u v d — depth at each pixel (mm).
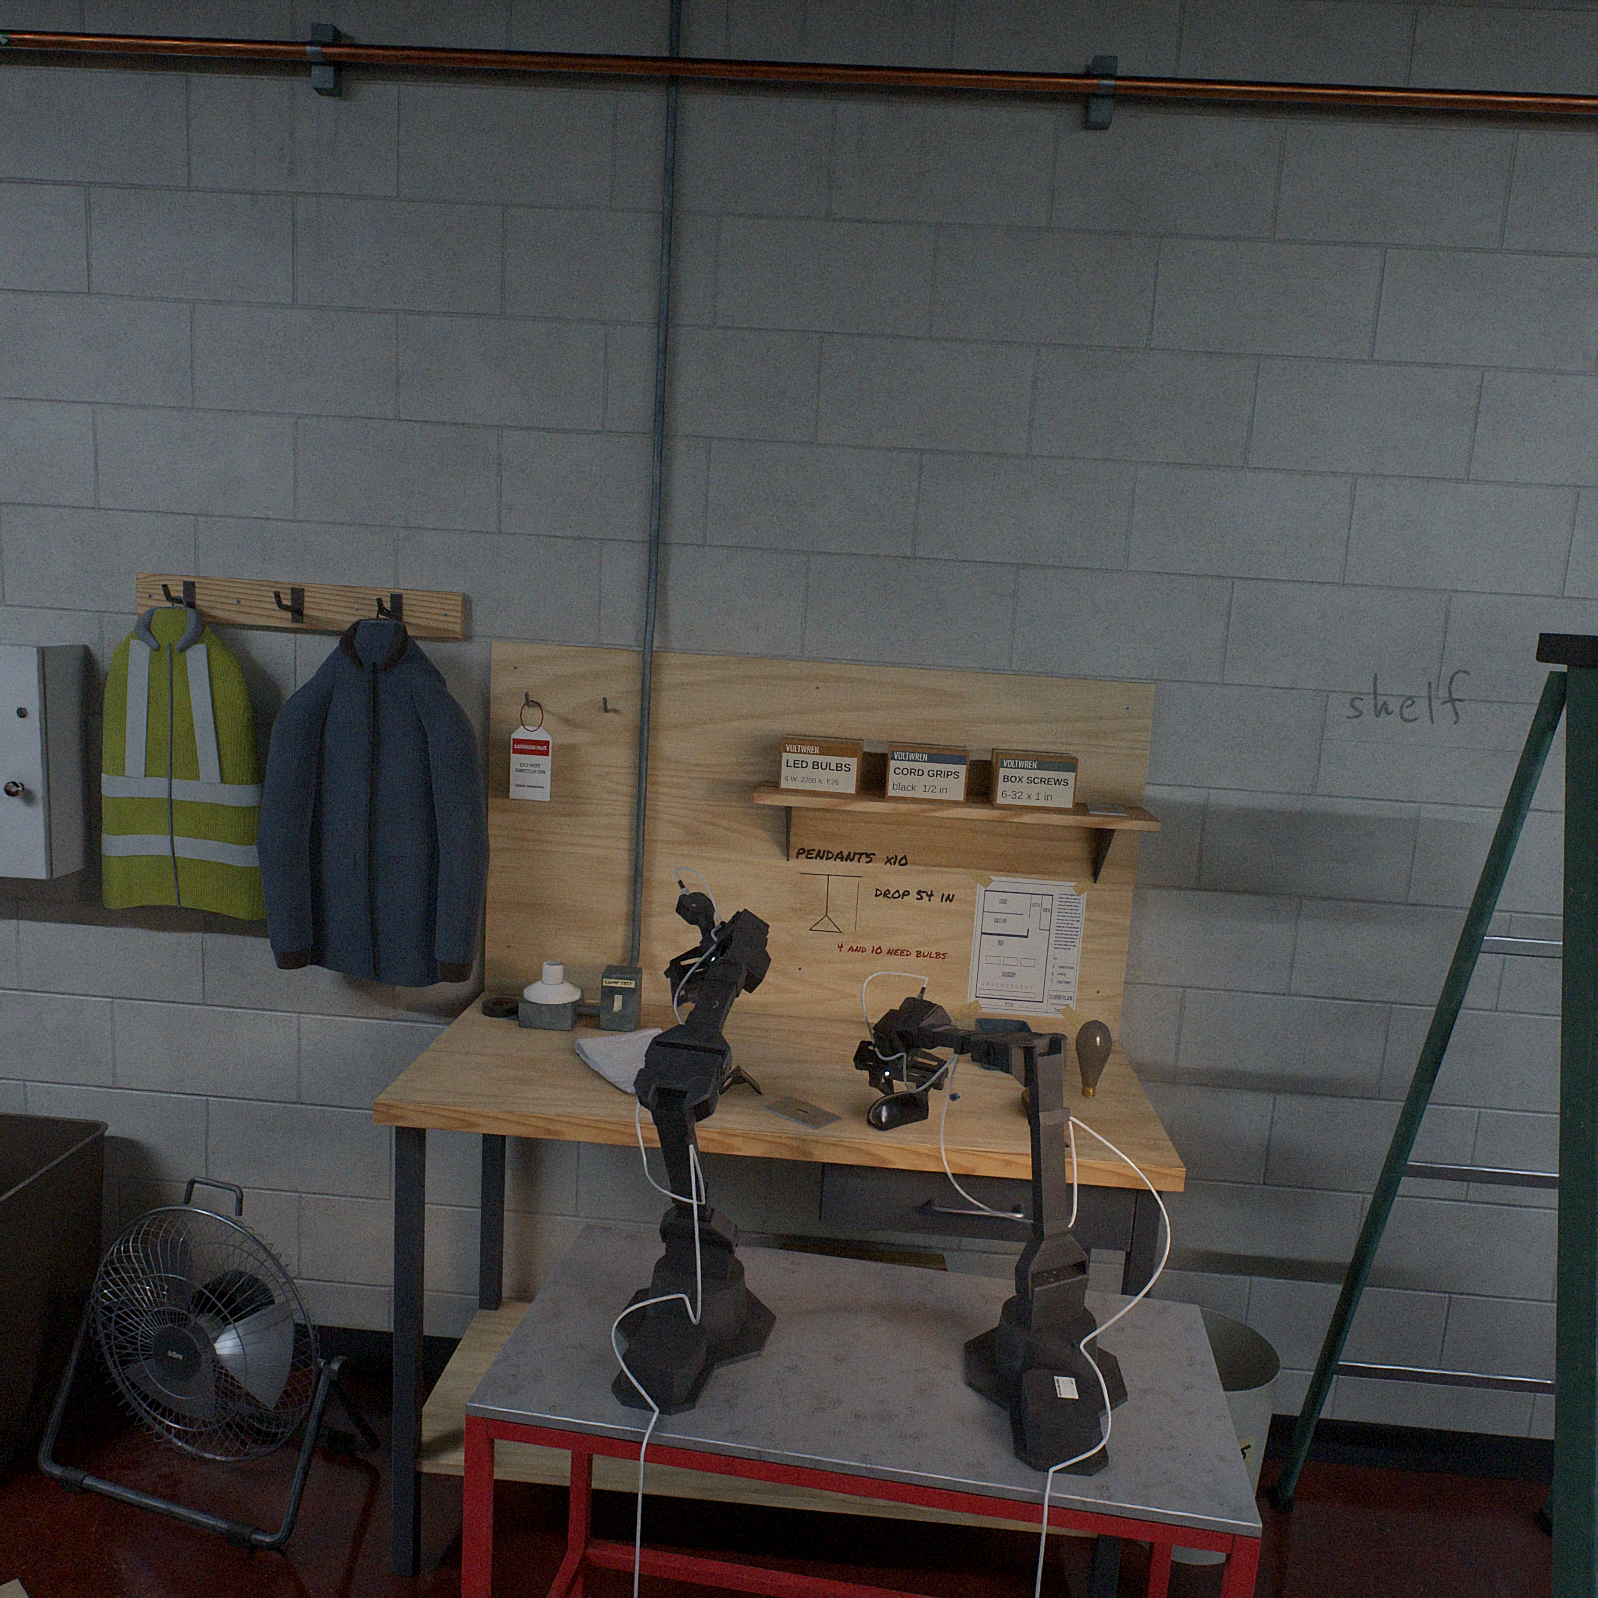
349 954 2563
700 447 2483
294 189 2450
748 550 2510
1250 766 2519
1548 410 2378
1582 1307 1659
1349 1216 2659
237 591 2563
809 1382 1657
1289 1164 2648
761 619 2530
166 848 2583
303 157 2439
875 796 2446
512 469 2512
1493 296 2351
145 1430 2618
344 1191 2789
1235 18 2302
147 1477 2486
